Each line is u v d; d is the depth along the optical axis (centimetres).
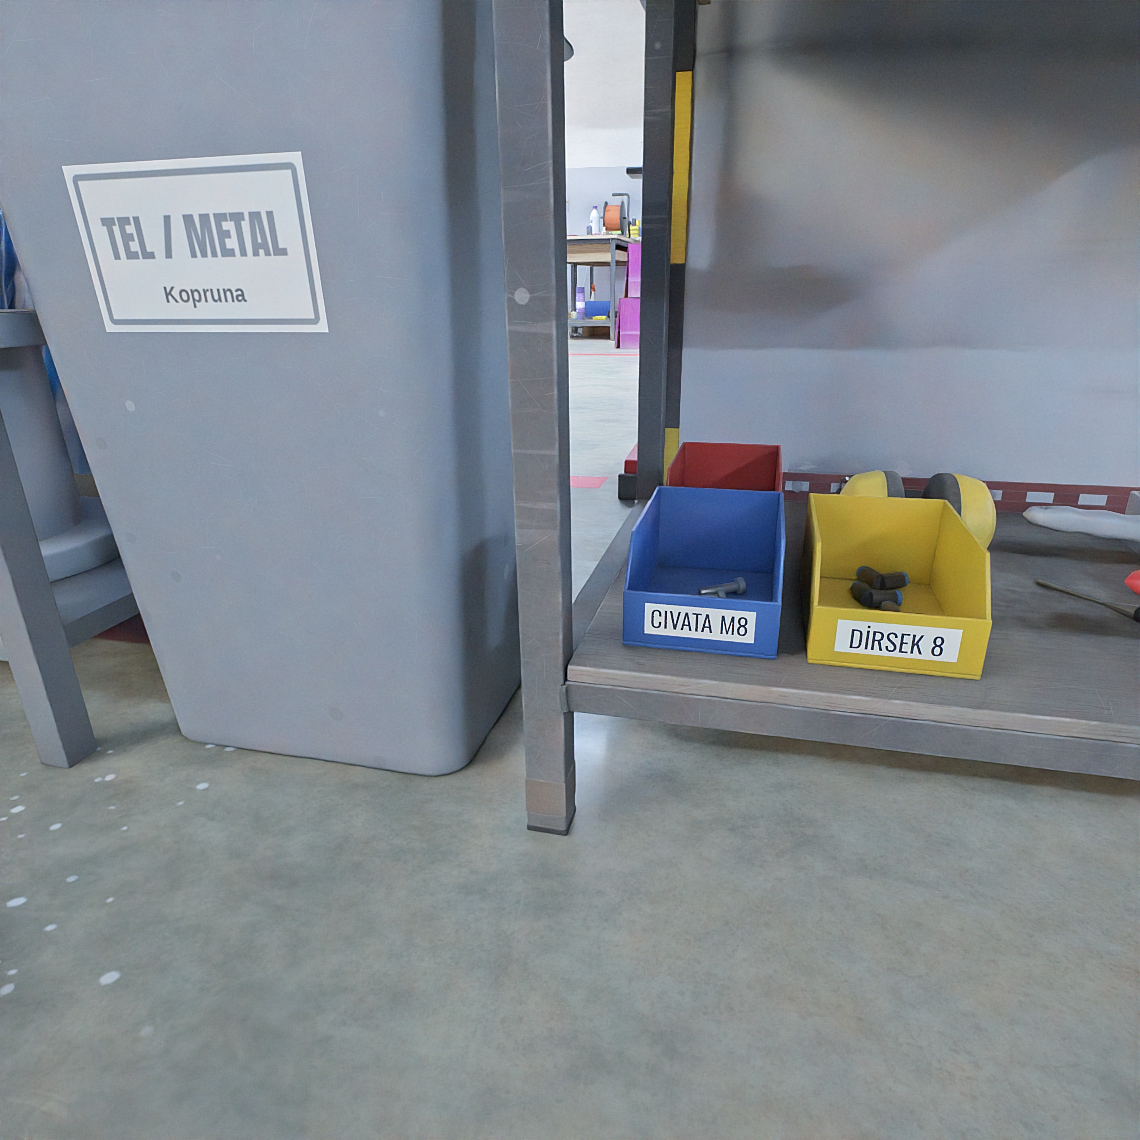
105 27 43.1
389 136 41.9
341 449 50.6
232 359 49.8
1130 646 51.2
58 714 61.6
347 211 44.0
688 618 50.4
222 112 43.4
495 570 62.5
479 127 47.9
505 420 60.2
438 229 44.8
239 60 42.0
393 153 42.2
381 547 53.0
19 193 48.6
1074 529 61.0
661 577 63.6
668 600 50.3
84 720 64.1
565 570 48.2
